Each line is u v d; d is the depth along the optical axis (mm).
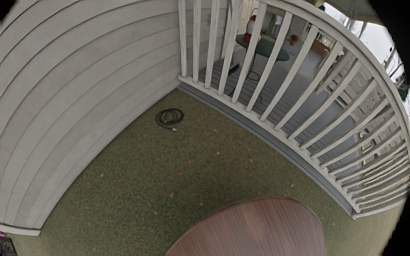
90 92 555
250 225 306
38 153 391
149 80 864
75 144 619
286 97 1159
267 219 310
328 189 662
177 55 918
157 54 766
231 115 1010
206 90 980
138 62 697
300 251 229
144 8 452
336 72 416
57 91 378
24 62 151
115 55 544
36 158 383
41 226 437
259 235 287
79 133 616
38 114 333
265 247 264
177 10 596
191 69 1185
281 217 307
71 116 519
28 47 133
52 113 405
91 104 597
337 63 382
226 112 1025
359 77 284
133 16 448
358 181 380
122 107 817
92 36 369
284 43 2317
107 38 441
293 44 2264
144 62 730
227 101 917
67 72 378
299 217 297
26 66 172
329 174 603
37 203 415
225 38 1213
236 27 488
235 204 340
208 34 1000
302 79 1413
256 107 1063
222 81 826
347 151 412
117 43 501
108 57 520
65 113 479
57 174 560
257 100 1107
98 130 741
